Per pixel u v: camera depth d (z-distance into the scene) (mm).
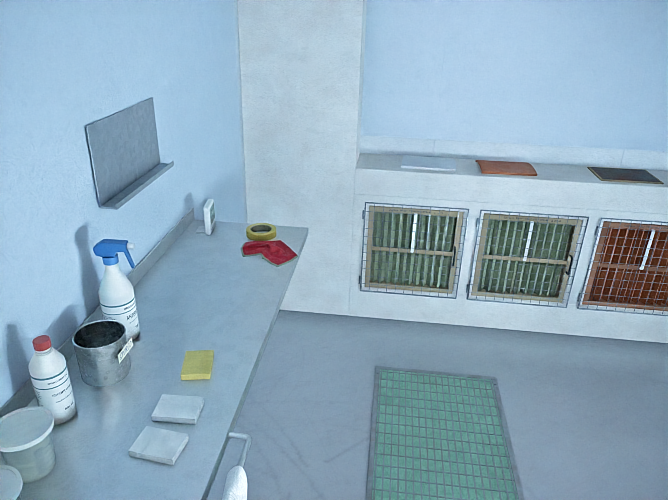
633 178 2757
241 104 2745
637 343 3030
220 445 1114
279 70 2649
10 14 1075
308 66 2625
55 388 1117
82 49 1326
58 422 1150
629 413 2525
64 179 1297
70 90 1291
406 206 2873
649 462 2264
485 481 2153
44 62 1189
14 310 1154
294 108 2720
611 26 2662
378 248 3006
